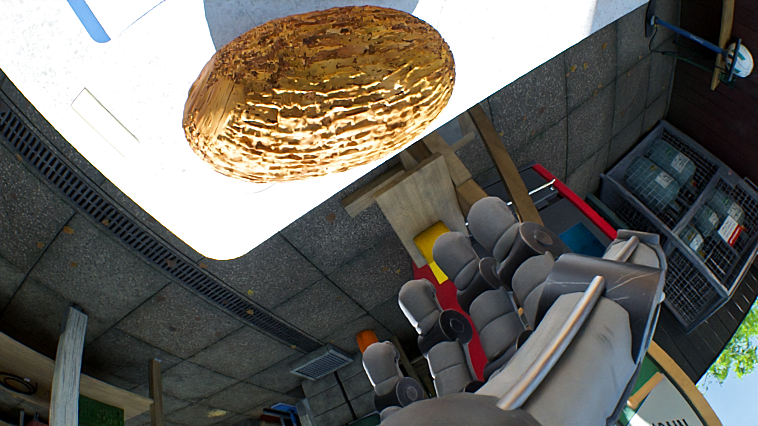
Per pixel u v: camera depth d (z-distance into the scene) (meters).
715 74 1.110
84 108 0.175
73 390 0.826
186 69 0.193
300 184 0.288
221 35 0.189
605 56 1.321
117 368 1.471
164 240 1.116
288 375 2.115
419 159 0.874
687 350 1.541
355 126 0.167
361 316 1.925
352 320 1.908
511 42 0.267
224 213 0.277
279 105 0.148
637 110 1.747
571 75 1.323
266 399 2.286
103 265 1.062
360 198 1.274
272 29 0.149
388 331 2.176
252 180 0.183
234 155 0.160
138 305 1.259
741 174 1.344
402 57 0.159
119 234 1.019
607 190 2.110
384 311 1.974
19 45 0.124
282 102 0.148
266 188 0.277
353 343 2.111
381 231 1.504
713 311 1.219
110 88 0.177
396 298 1.925
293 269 1.454
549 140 1.554
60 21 0.132
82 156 0.801
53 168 0.771
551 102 1.387
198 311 1.409
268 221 0.300
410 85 0.167
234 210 0.279
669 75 1.671
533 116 1.401
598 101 1.517
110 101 0.182
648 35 1.310
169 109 0.205
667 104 1.875
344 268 1.575
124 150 0.207
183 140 0.224
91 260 1.025
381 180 1.275
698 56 1.319
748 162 1.236
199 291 1.335
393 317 2.067
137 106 0.193
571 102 1.439
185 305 1.356
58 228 0.889
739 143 1.270
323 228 1.365
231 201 0.272
